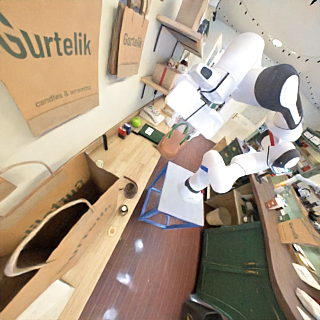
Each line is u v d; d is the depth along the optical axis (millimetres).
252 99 223
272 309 409
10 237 123
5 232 112
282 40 1034
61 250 123
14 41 107
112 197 242
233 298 562
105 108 484
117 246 966
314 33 829
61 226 282
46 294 196
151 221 1122
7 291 101
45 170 324
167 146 237
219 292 681
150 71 701
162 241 1148
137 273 884
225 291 647
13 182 220
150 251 1045
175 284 918
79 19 155
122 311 644
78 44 189
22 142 213
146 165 624
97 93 333
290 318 374
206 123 299
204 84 248
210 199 1598
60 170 173
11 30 102
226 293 628
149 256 1012
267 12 878
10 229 118
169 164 895
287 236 614
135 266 915
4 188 170
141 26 319
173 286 901
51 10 118
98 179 267
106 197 200
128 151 633
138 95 742
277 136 342
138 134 760
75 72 224
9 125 168
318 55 943
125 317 623
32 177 281
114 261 880
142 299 754
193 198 741
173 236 1225
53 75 182
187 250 1178
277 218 812
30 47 120
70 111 273
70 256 168
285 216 767
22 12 103
